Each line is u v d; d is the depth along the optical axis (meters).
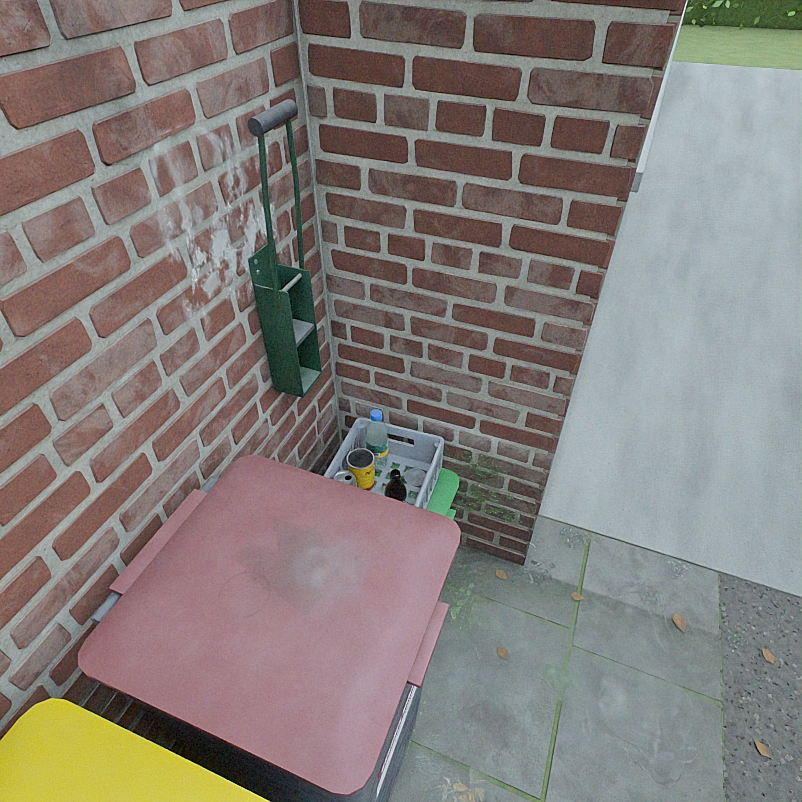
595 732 1.646
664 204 3.249
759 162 3.411
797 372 2.508
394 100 1.159
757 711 1.700
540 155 1.123
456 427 1.704
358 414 1.830
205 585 0.938
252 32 1.023
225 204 1.073
